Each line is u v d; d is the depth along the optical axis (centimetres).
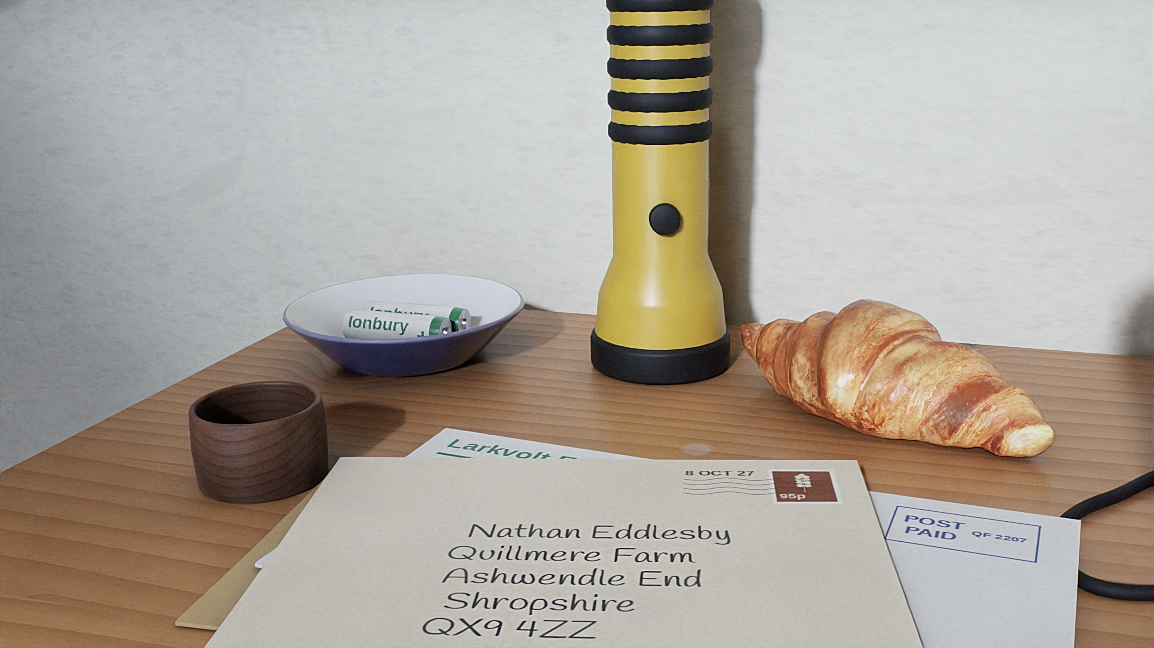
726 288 57.6
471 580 31.5
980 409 39.6
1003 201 52.1
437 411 45.7
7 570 33.9
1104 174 50.4
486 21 57.7
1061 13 49.1
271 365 51.6
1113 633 29.4
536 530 34.3
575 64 56.8
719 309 48.7
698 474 37.7
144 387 71.9
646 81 45.3
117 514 37.3
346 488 37.4
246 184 65.2
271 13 61.6
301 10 60.9
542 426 43.9
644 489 36.7
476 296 55.2
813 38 52.8
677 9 44.4
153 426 44.7
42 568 33.9
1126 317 51.8
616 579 31.3
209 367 51.5
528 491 36.9
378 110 61.1
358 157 62.3
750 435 42.6
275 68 62.4
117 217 68.9
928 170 52.8
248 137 64.2
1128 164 49.9
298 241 65.1
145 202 67.9
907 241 54.0
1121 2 48.3
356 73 60.9
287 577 31.9
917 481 38.5
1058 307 52.6
